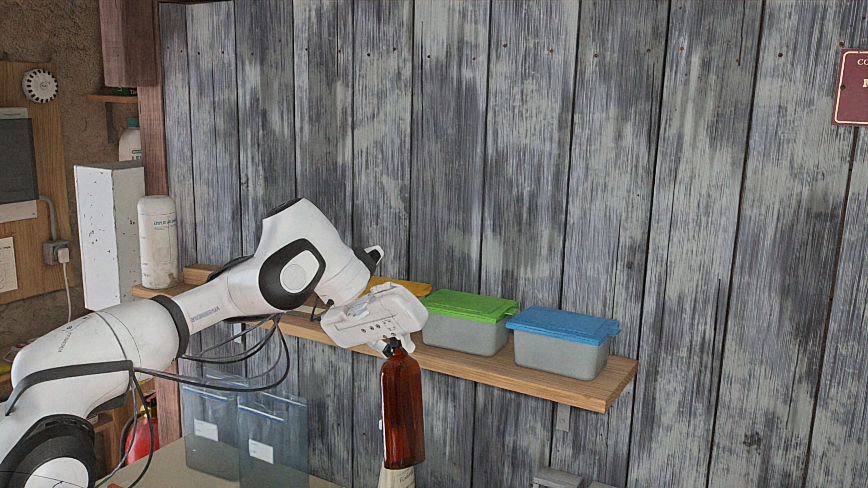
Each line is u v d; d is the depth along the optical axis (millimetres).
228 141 1688
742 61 1115
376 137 1480
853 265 1088
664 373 1263
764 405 1189
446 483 1544
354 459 1666
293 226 1085
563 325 1205
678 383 1253
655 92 1189
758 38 1100
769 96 1106
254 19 1585
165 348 922
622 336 1291
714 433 1259
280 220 1081
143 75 1722
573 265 1314
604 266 1285
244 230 1713
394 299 1121
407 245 1488
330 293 1132
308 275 1068
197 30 1675
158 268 1613
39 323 2855
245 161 1672
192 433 1771
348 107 1500
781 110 1101
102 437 3178
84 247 1871
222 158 1707
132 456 2055
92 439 847
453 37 1352
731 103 1133
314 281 1073
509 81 1313
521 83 1303
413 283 1434
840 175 1077
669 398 1266
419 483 1581
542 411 1398
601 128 1244
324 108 1531
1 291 2676
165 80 1757
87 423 842
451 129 1388
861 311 1093
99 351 864
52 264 2791
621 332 1290
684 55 1155
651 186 1219
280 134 1605
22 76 2644
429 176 1431
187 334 1006
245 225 1708
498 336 1280
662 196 1211
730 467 1235
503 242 1377
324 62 1510
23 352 847
